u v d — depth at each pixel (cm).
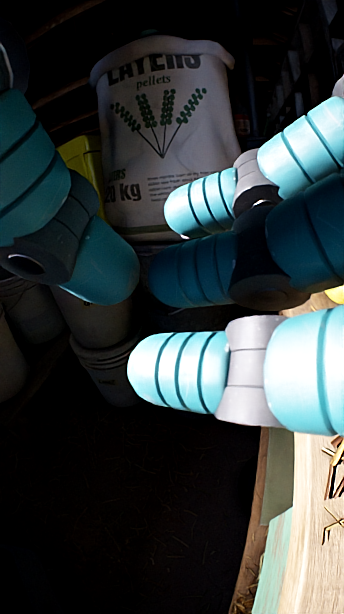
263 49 151.1
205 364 5.8
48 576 34.4
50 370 90.2
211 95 35.9
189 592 39.2
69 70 292.3
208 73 32.4
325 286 5.5
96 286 8.2
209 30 37.7
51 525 58.7
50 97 196.9
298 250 5.0
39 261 6.3
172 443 87.6
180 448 85.2
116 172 45.9
